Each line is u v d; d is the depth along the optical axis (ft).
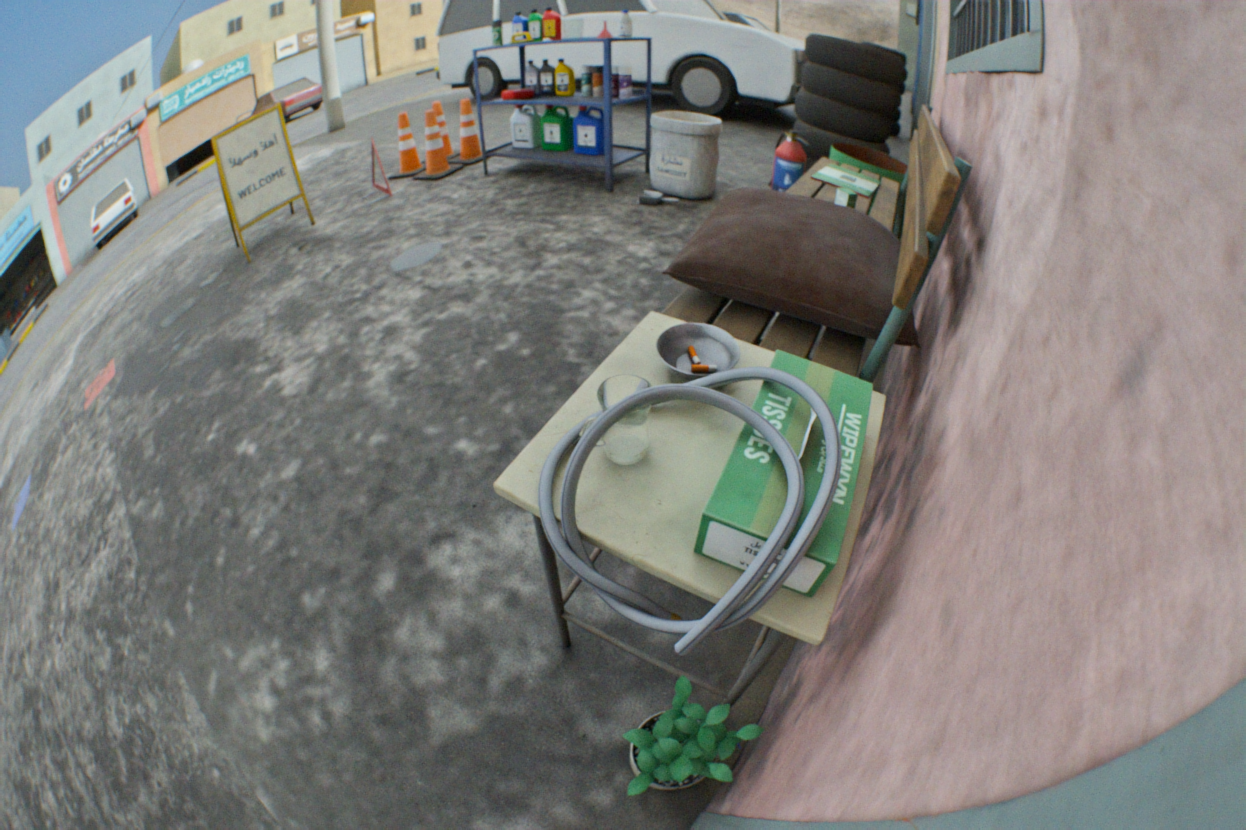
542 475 1.512
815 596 1.260
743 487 1.284
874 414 1.759
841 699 1.200
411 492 3.514
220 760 1.713
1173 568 0.165
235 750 1.827
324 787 1.854
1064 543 0.437
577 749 2.272
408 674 2.526
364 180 9.606
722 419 1.746
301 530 3.207
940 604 0.854
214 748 1.764
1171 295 0.231
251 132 5.991
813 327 2.490
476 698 2.463
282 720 2.121
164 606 2.461
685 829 1.904
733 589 1.150
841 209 2.666
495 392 4.270
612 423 1.370
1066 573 0.399
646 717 2.414
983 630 0.586
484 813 1.940
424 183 8.741
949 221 1.539
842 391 1.545
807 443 1.388
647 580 3.044
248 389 4.395
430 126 8.265
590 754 2.252
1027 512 0.602
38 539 2.237
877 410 1.775
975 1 1.679
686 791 2.079
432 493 3.515
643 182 8.057
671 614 1.454
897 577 1.325
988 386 1.074
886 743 0.726
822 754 1.045
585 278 5.618
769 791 1.249
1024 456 0.692
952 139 2.757
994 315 1.150
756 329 2.463
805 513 1.219
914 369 2.612
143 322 6.097
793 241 2.339
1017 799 0.225
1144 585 0.209
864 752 0.801
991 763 0.347
